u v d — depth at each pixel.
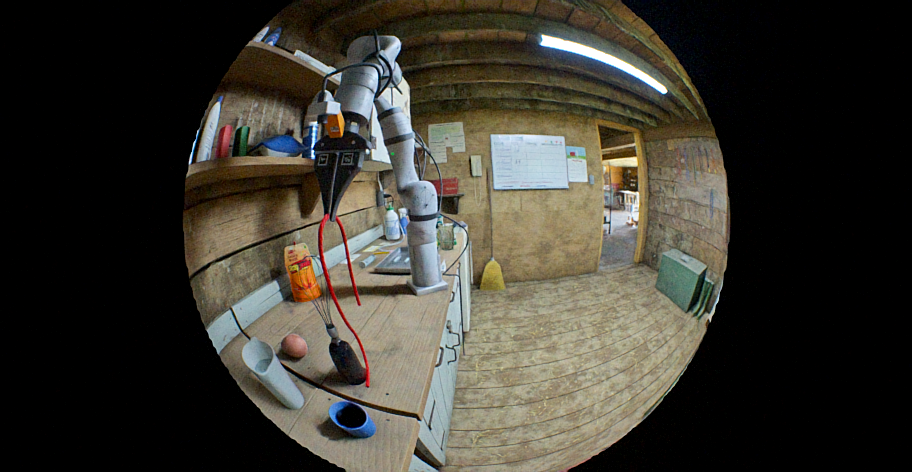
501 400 0.973
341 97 0.266
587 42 0.762
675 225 1.677
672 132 1.397
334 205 0.293
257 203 0.499
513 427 0.720
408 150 0.654
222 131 0.191
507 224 2.617
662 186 1.952
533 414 0.787
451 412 0.845
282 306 0.519
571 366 1.132
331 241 1.000
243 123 0.346
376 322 0.527
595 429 0.423
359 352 0.394
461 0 0.705
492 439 0.641
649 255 2.342
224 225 0.322
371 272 0.891
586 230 2.545
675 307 1.127
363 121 0.334
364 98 0.284
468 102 2.392
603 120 2.273
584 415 0.615
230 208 0.354
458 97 2.025
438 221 1.949
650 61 0.630
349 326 0.325
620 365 0.913
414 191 0.654
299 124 0.690
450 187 2.375
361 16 0.684
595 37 0.736
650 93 1.059
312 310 0.541
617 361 0.974
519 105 2.345
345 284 0.760
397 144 0.622
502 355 1.437
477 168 2.508
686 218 1.402
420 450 0.346
